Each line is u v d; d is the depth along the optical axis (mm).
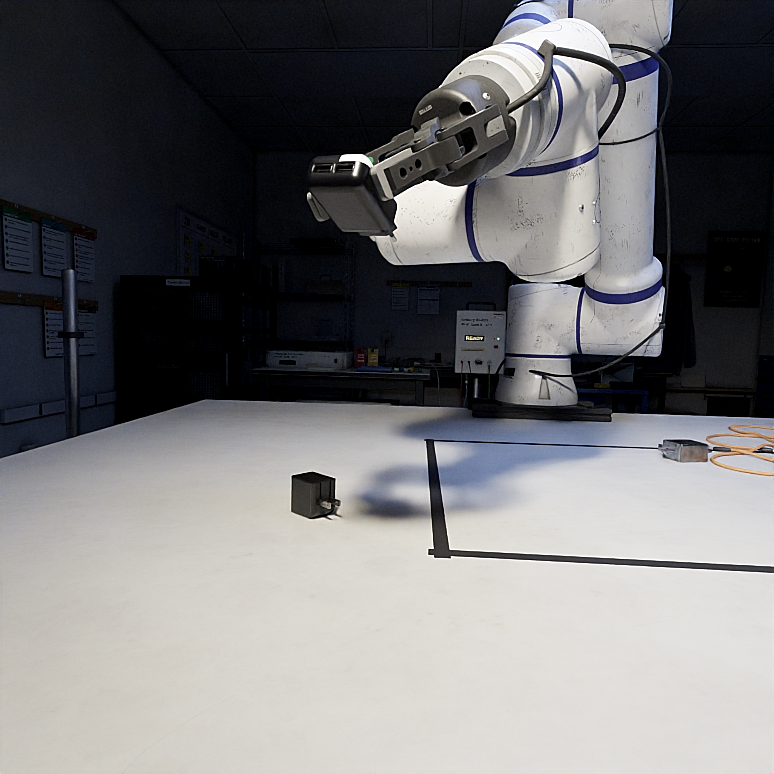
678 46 2970
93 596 388
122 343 2735
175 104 3392
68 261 2450
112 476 704
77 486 656
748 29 2800
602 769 243
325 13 2751
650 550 502
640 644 345
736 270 4645
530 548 499
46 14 2263
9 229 2085
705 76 3288
